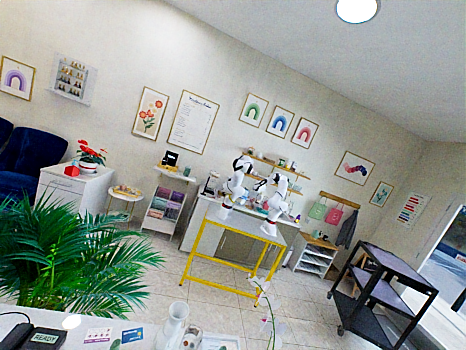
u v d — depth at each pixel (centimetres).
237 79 261.0
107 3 219.3
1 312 73.6
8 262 89.8
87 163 211.1
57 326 76.0
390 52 169.0
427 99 215.8
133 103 249.0
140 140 261.6
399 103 247.8
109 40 228.2
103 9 220.1
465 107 203.5
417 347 258.1
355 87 251.4
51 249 87.8
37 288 87.9
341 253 368.1
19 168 225.0
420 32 139.2
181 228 303.4
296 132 291.7
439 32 133.7
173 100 255.3
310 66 243.7
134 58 236.7
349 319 216.7
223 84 259.9
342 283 345.8
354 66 208.5
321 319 240.2
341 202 336.2
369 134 313.0
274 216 214.9
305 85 277.1
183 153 274.8
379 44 165.0
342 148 311.9
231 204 211.0
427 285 195.0
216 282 232.8
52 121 240.1
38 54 221.3
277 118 281.7
